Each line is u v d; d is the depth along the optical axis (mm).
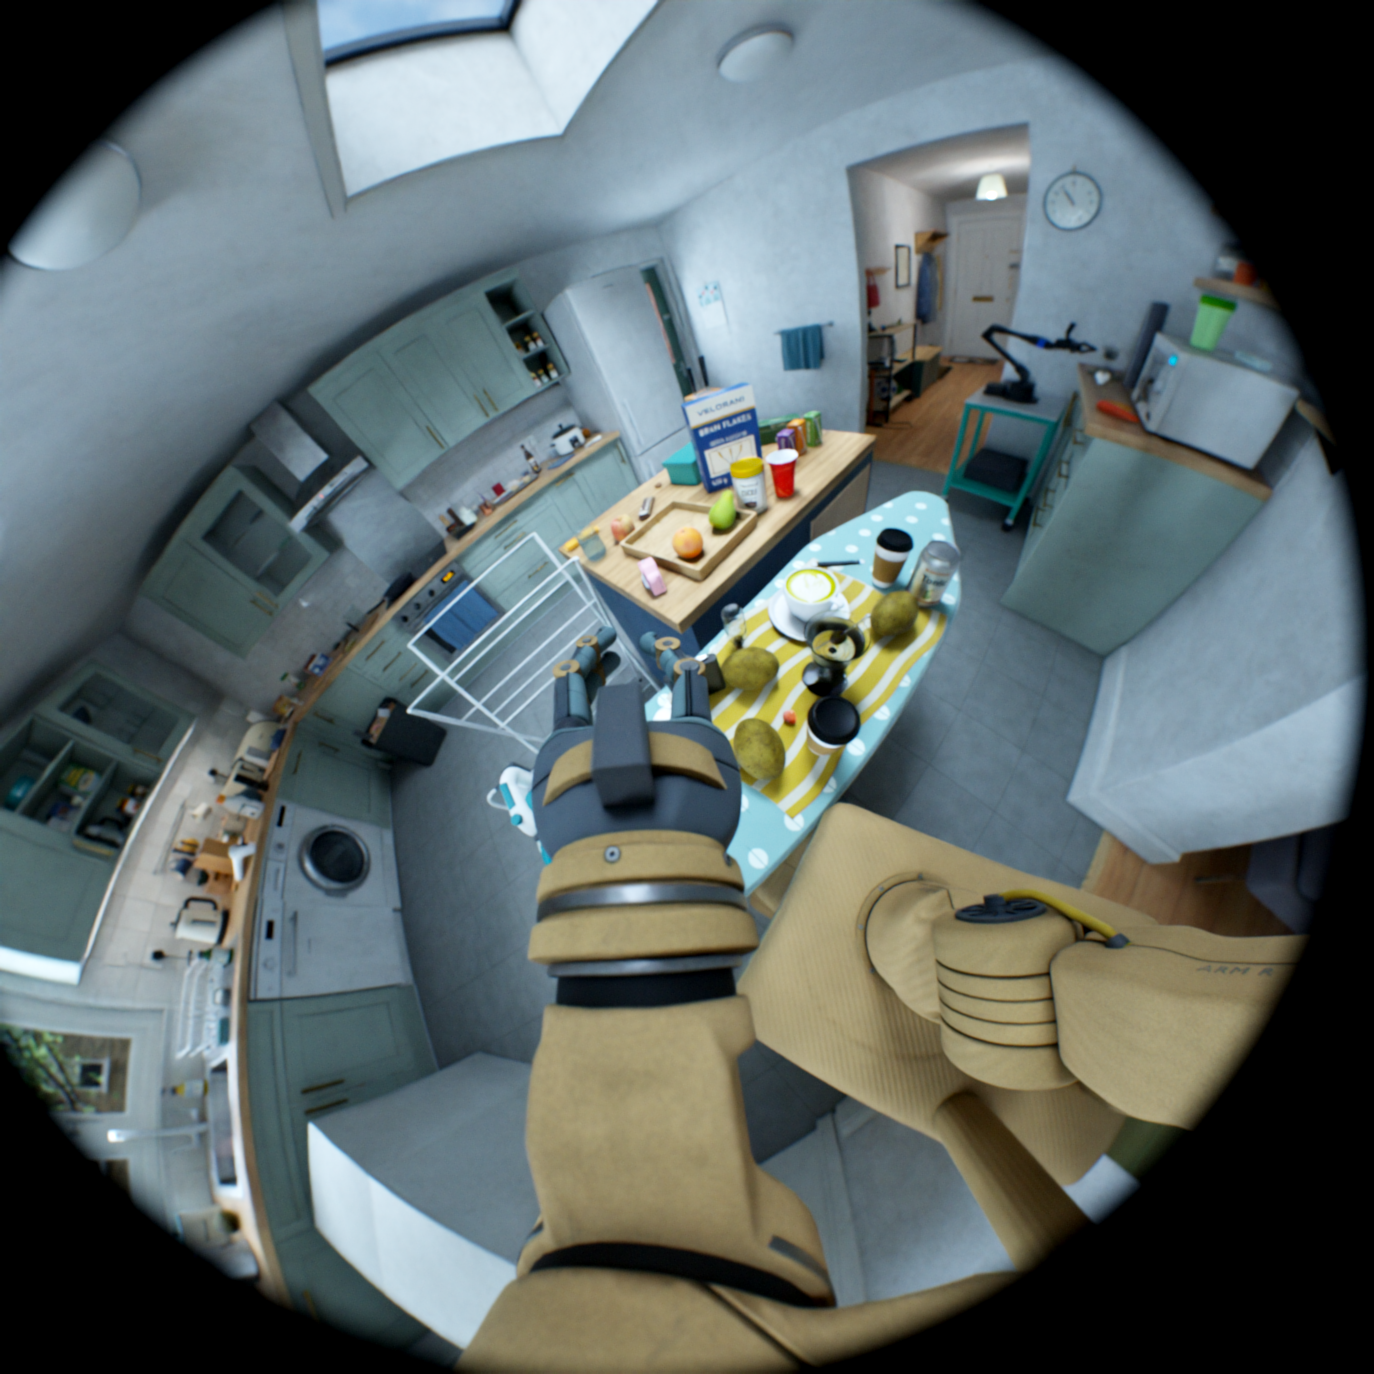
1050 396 713
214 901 675
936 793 816
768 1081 512
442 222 640
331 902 1041
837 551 578
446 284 1127
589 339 1401
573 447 1950
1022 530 1113
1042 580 781
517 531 1943
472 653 2203
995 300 1757
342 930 959
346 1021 657
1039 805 600
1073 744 611
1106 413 350
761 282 1478
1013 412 791
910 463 1801
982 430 1667
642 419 1874
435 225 636
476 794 1680
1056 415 644
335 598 1833
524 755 1712
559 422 2149
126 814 549
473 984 1002
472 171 454
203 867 683
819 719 323
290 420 1057
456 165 395
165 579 881
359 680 1756
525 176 580
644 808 72
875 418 2376
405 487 1786
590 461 1960
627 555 830
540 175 603
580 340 1443
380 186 338
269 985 535
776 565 724
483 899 1261
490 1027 858
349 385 1105
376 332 1145
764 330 1787
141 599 919
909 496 575
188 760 1024
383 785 2018
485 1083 591
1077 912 55
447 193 504
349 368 1055
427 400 1383
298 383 1013
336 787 1569
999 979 64
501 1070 678
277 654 1706
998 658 919
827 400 1895
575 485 2006
